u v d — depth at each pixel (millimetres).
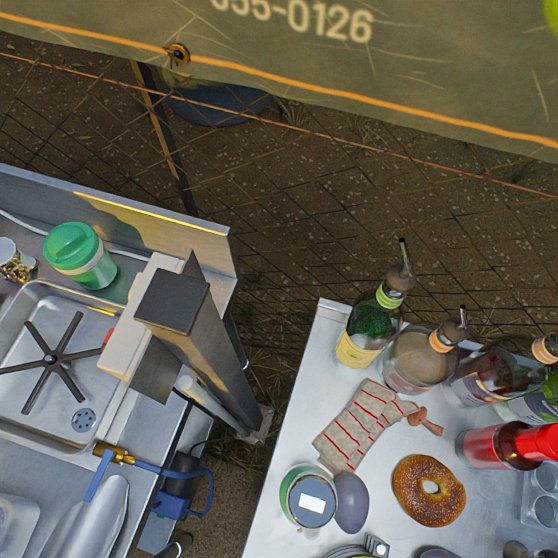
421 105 387
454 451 659
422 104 385
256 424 1296
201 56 425
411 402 662
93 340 738
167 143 627
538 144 388
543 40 307
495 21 304
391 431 671
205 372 550
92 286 758
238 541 1356
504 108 364
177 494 1159
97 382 708
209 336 446
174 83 1917
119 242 814
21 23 448
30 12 432
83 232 683
